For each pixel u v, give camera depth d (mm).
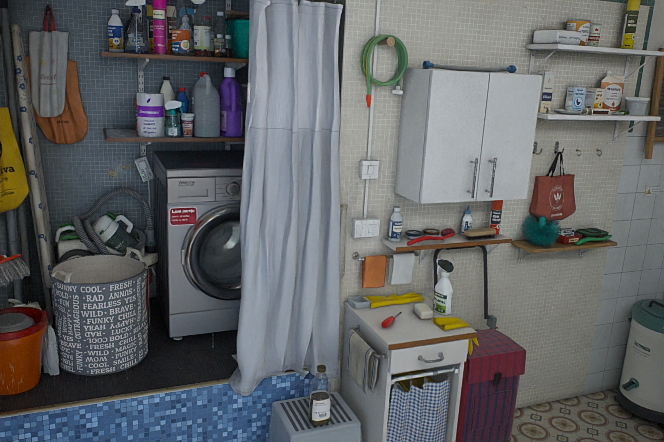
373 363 2445
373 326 2503
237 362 2766
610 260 3319
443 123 2437
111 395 2452
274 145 2459
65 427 2393
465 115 2467
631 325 3309
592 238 3013
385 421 2446
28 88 2808
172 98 3051
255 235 2484
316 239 2545
